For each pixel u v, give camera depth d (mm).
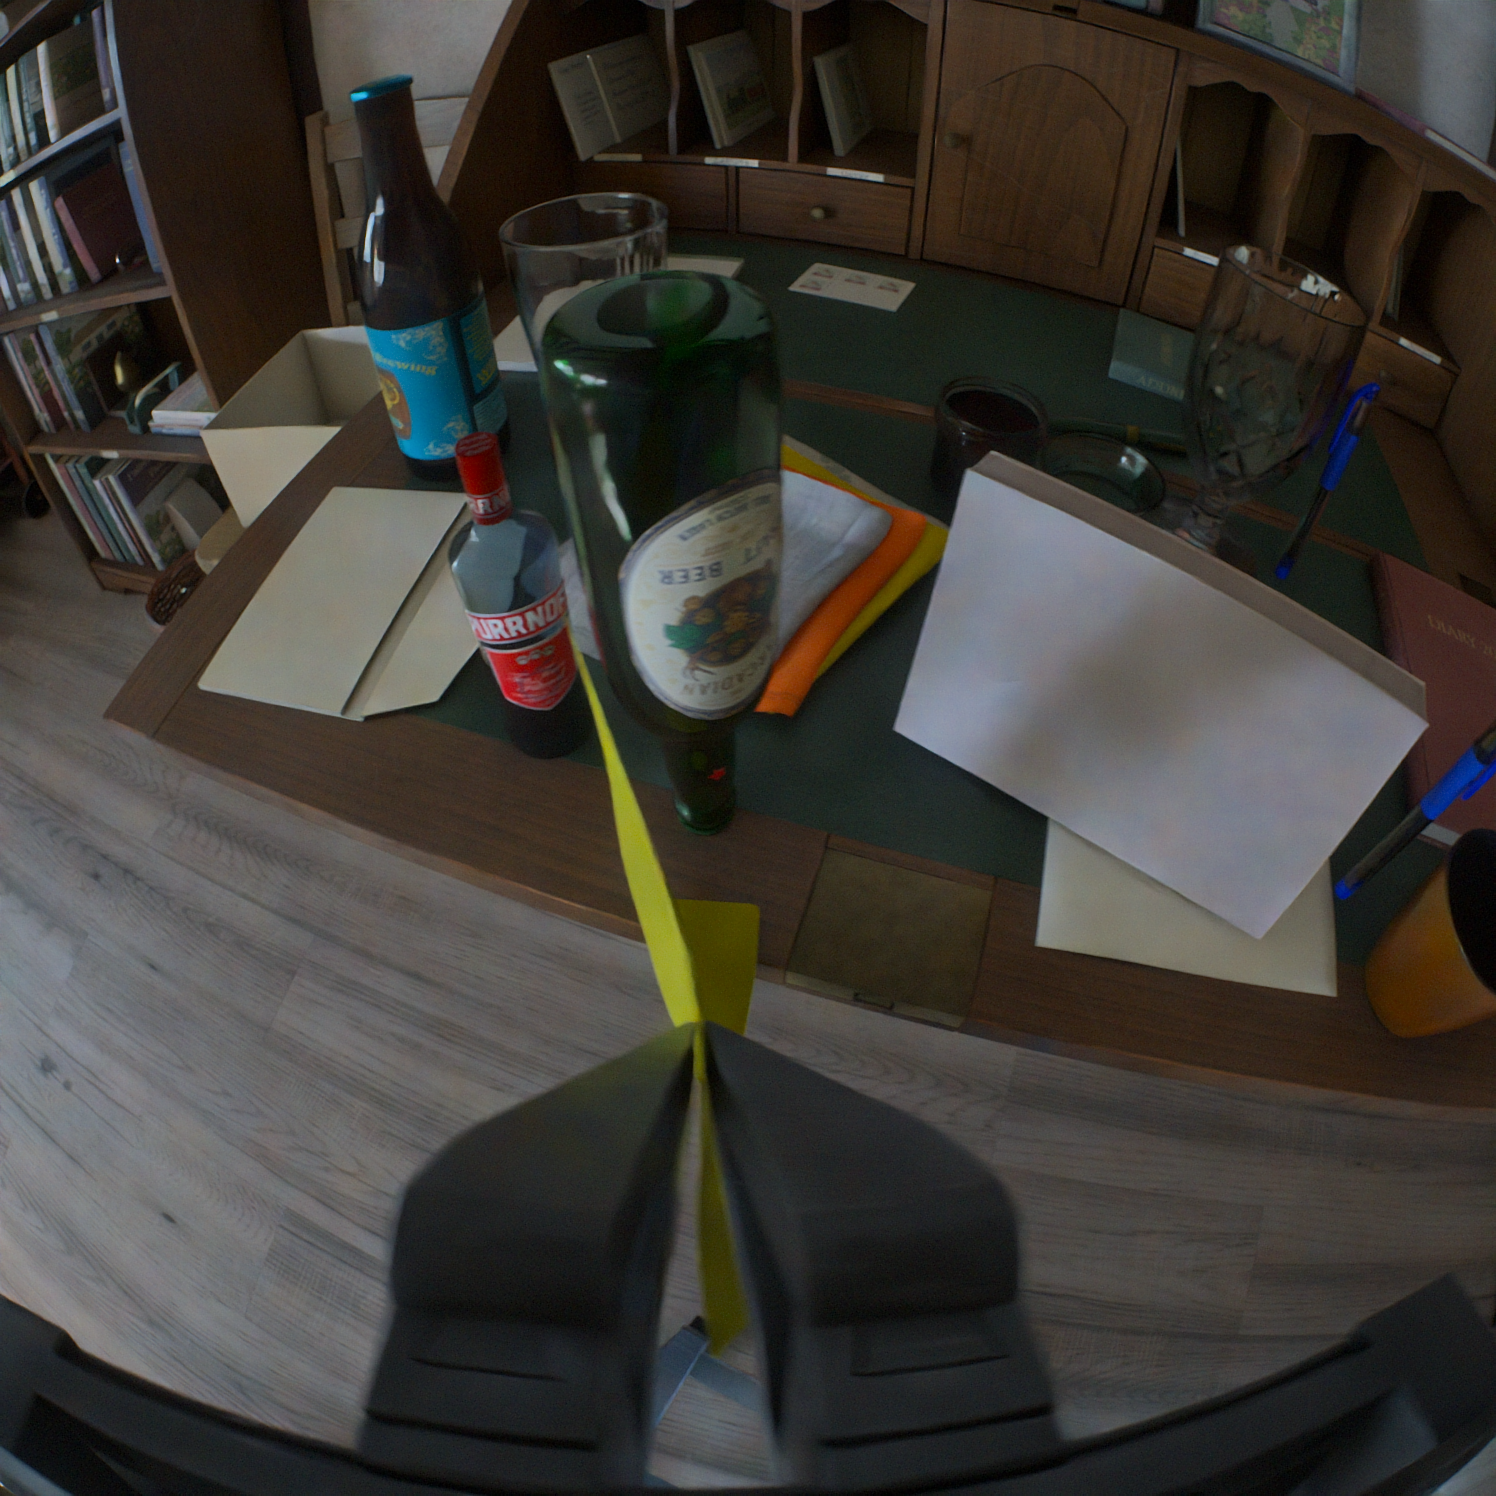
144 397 1111
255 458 853
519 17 508
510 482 487
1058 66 489
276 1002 1061
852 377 555
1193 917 328
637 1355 82
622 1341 84
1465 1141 882
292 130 855
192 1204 872
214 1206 876
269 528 474
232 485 896
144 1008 1033
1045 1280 863
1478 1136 881
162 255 760
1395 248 485
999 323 616
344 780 367
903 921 331
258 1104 971
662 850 349
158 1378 699
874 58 673
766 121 743
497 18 718
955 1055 1043
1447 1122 907
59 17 501
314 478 502
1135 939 322
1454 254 507
